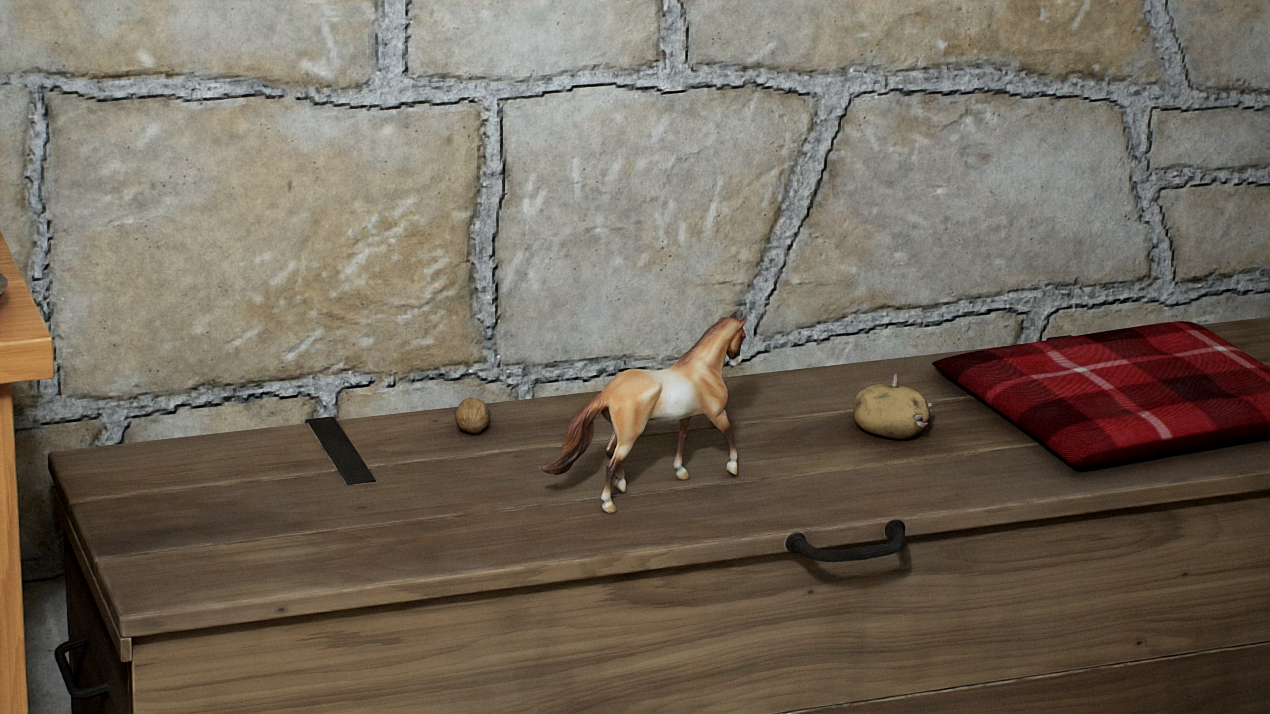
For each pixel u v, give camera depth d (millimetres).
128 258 3138
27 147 3064
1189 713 3214
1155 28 3430
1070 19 3391
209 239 3158
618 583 2937
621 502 3006
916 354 3478
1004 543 3064
